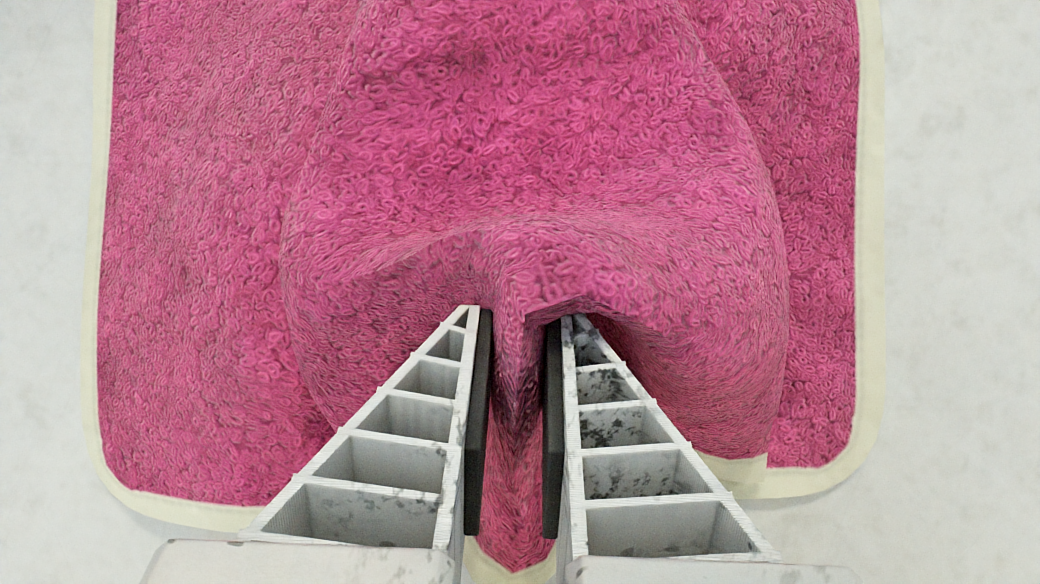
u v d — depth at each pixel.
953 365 0.208
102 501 0.210
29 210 0.212
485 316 0.132
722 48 0.187
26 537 0.210
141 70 0.203
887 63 0.210
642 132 0.155
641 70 0.153
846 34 0.199
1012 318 0.208
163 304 0.186
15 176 0.212
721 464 0.194
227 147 0.178
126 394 0.197
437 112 0.146
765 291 0.146
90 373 0.204
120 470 0.202
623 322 0.127
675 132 0.155
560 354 0.125
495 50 0.145
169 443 0.191
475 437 0.109
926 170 0.210
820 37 0.196
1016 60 0.210
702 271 0.133
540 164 0.153
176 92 0.194
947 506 0.207
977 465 0.208
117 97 0.205
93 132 0.208
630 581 0.079
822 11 0.195
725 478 0.195
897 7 0.211
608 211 0.148
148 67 0.202
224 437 0.182
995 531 0.207
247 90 0.179
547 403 0.118
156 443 0.194
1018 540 0.207
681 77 0.155
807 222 0.205
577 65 0.150
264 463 0.182
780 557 0.088
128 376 0.196
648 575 0.080
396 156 0.147
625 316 0.123
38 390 0.211
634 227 0.135
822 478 0.204
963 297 0.209
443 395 0.121
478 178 0.151
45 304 0.212
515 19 0.144
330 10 0.176
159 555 0.080
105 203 0.203
